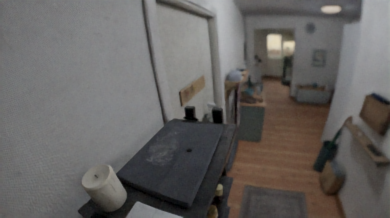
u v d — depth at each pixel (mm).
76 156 274
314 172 1685
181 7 748
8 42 138
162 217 223
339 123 1653
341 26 2669
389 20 633
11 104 154
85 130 297
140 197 269
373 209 691
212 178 302
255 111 2319
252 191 1661
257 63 5184
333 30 2814
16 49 151
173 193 258
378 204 660
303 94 3593
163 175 306
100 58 318
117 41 356
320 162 1615
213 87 1430
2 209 128
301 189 1514
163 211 236
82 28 259
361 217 786
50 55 208
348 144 1250
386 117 698
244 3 2266
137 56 435
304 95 3591
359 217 808
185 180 285
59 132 239
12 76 152
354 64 1293
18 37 150
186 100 892
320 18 2838
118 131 392
